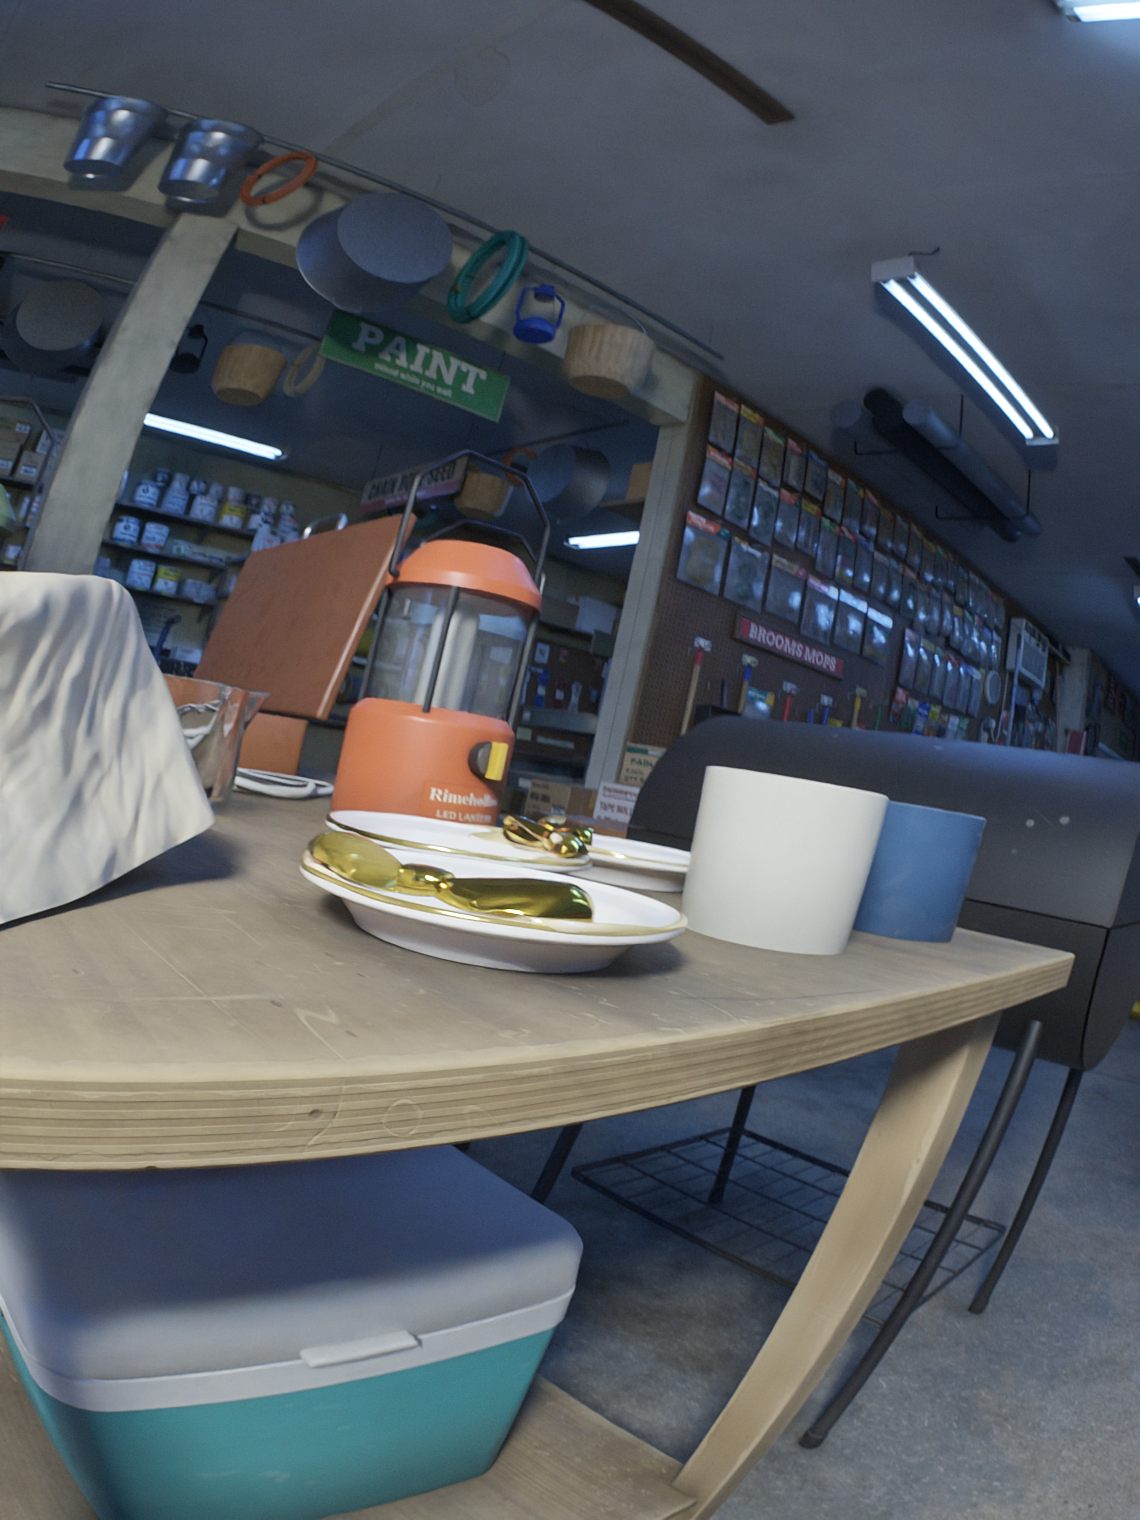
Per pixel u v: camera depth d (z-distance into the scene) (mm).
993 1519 446
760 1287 1132
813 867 362
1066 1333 886
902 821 451
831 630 4186
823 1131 1897
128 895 253
